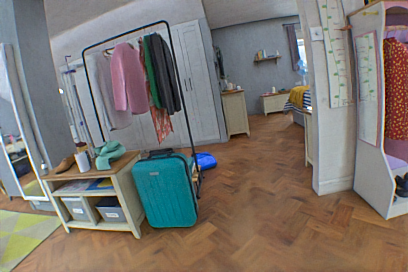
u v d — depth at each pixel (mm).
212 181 1858
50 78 1687
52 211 1733
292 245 908
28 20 1413
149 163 1160
